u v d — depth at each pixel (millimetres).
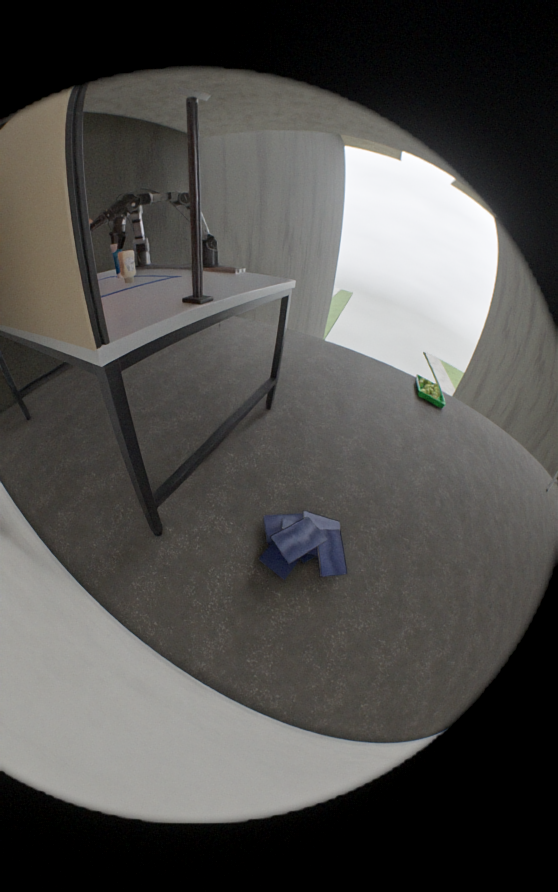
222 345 2221
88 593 791
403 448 1255
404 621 605
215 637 688
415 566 756
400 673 456
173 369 1907
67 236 246
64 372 2003
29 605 259
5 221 297
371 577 770
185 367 1924
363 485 1092
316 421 1440
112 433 1408
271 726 355
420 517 919
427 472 1108
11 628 166
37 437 1409
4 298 527
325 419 1453
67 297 336
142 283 871
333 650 601
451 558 727
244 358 2024
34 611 255
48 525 990
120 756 80
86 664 226
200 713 279
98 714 130
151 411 1538
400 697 376
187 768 93
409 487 1052
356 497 1047
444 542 795
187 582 834
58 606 367
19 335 620
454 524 845
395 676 455
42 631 220
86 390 1756
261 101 540
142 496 738
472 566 654
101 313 358
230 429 1090
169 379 1800
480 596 525
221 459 1250
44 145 131
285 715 458
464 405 1634
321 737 332
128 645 491
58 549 912
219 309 616
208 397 1624
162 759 98
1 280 473
